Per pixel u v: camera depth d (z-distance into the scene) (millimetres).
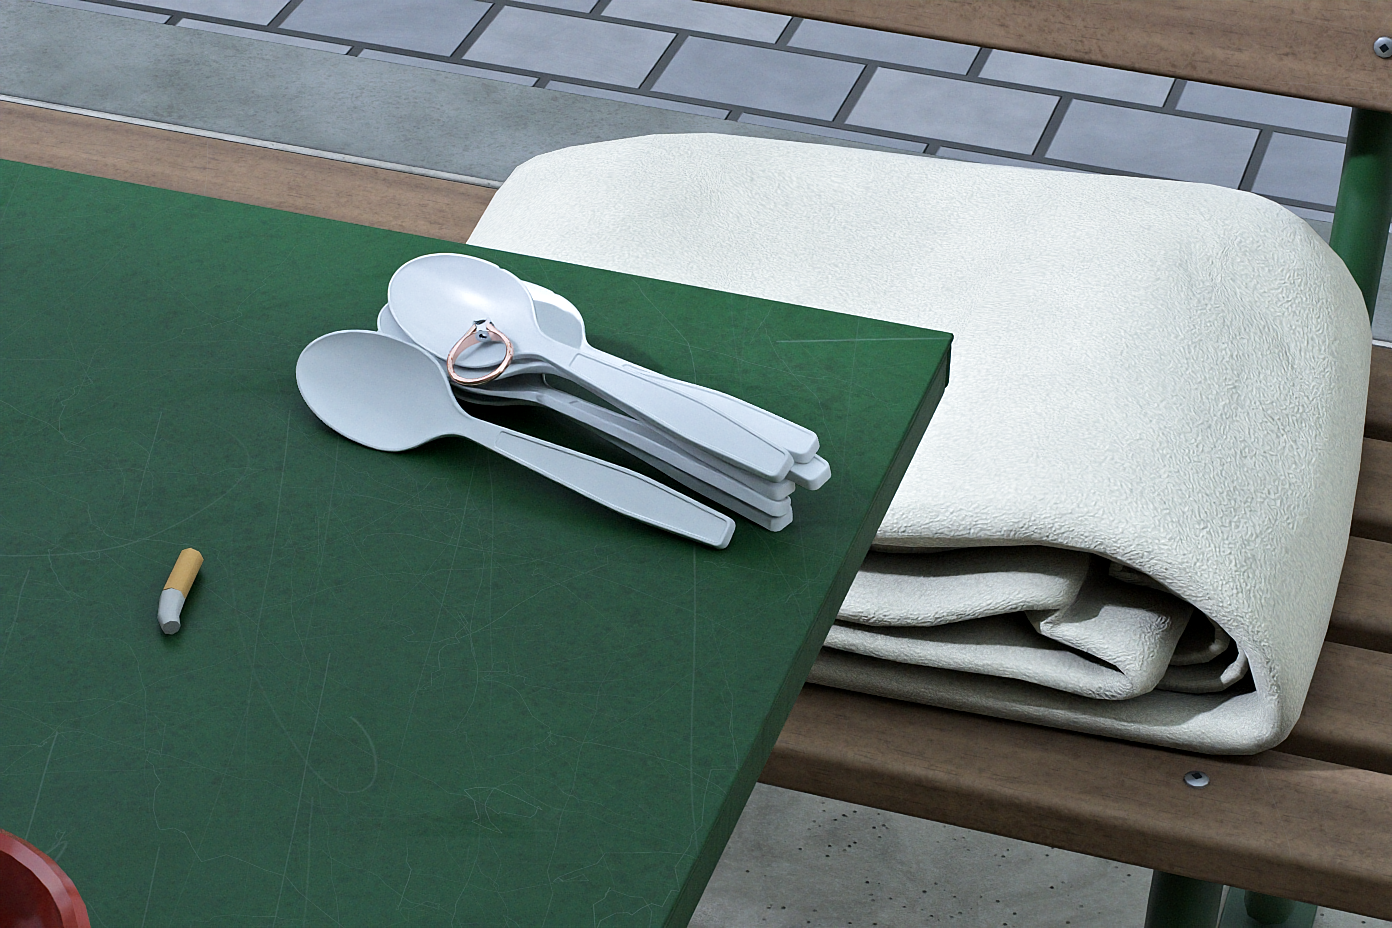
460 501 993
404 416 1018
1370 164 1557
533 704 915
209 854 863
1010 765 1301
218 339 1064
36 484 997
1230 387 1365
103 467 1004
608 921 845
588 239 1454
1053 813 1286
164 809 877
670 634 942
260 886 853
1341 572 1408
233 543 974
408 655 932
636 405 988
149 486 997
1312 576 1314
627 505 981
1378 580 1404
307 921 843
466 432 1003
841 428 1028
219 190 1652
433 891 853
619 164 1515
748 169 1506
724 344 1066
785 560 972
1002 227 1460
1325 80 1523
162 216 1125
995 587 1288
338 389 1027
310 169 1671
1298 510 1332
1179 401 1337
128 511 986
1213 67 1537
